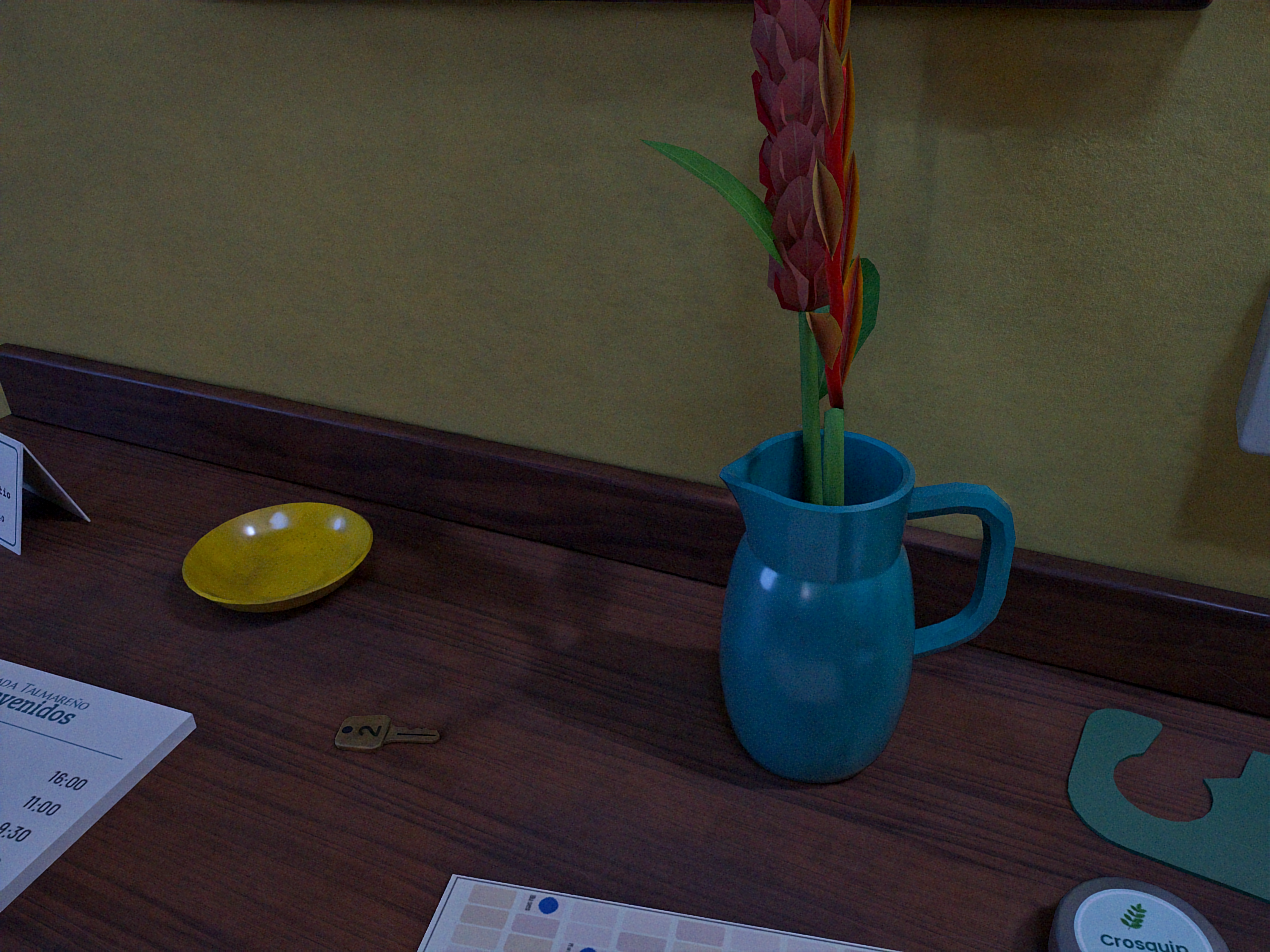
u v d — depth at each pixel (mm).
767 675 446
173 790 486
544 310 606
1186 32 414
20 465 654
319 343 695
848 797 473
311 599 590
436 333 649
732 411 584
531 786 483
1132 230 455
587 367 612
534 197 574
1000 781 479
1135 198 449
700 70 503
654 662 559
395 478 693
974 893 426
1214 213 439
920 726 512
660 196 542
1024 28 437
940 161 476
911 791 475
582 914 418
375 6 561
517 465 641
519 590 620
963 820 460
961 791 475
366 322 669
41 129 713
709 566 614
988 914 418
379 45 571
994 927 412
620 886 433
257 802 479
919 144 476
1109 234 460
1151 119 433
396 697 540
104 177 709
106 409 792
